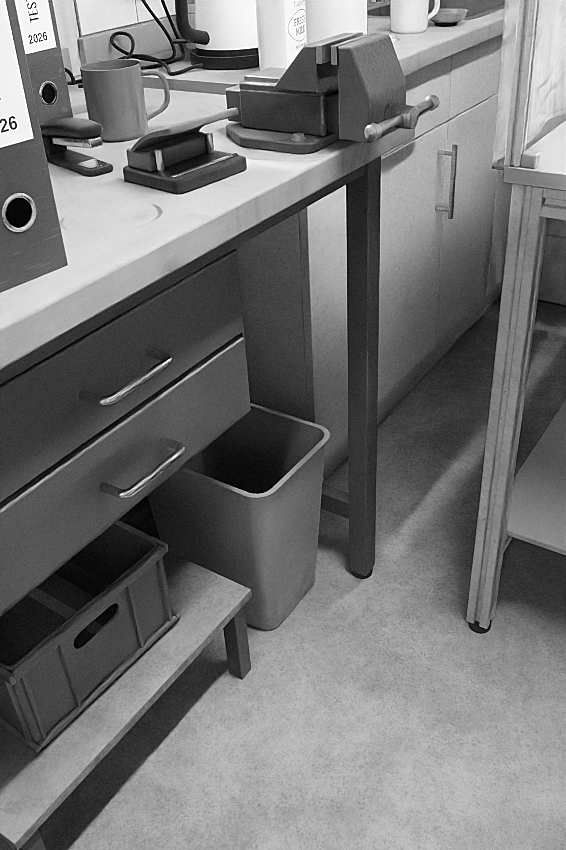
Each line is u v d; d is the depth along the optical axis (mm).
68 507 846
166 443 942
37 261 725
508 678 1421
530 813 1212
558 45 1164
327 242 1499
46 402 779
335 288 1573
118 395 807
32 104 670
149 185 932
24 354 681
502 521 1353
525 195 1062
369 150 1081
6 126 659
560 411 1696
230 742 1344
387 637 1514
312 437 1484
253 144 1044
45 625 1276
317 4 1393
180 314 915
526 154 1017
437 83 1703
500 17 1856
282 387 1657
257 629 1547
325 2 1384
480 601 1477
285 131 1052
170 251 801
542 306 2614
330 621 1554
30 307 680
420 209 1805
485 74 1906
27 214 754
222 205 869
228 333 1004
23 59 650
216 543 1458
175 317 909
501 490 1313
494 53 1918
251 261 1537
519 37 951
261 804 1249
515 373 1192
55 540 843
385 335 1832
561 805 1220
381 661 1468
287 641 1519
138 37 1612
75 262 757
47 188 707
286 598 1530
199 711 1399
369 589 1619
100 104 1085
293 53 1306
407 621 1544
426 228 1861
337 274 1565
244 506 1345
